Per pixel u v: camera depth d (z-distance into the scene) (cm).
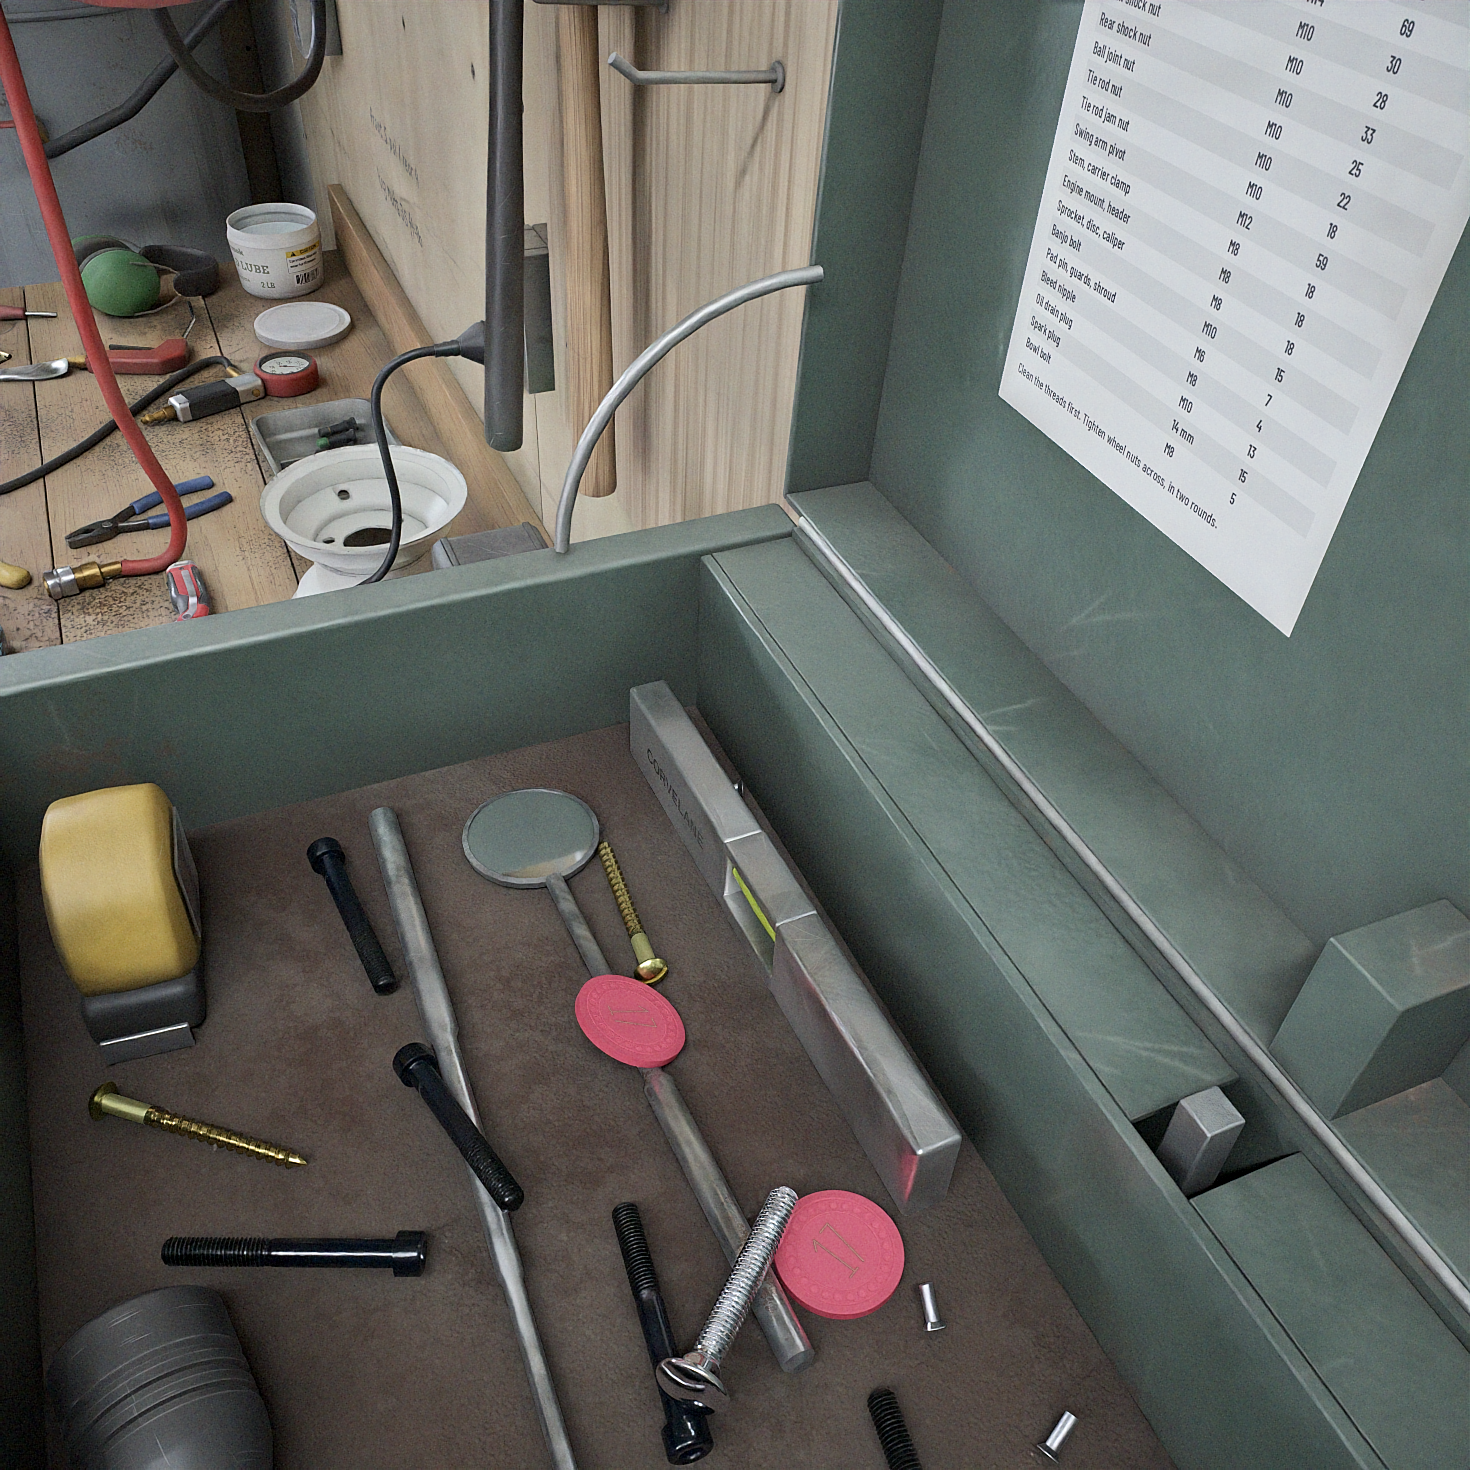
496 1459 35.3
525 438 122.4
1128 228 39.2
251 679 48.8
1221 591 39.0
